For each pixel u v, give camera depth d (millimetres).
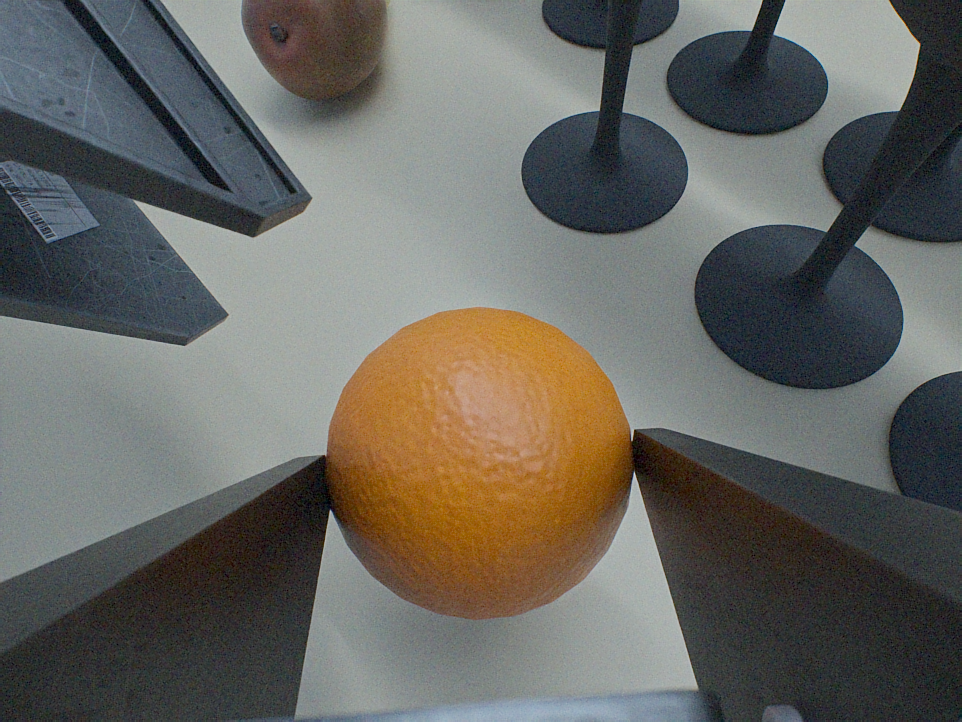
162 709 64
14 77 68
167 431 223
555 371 117
